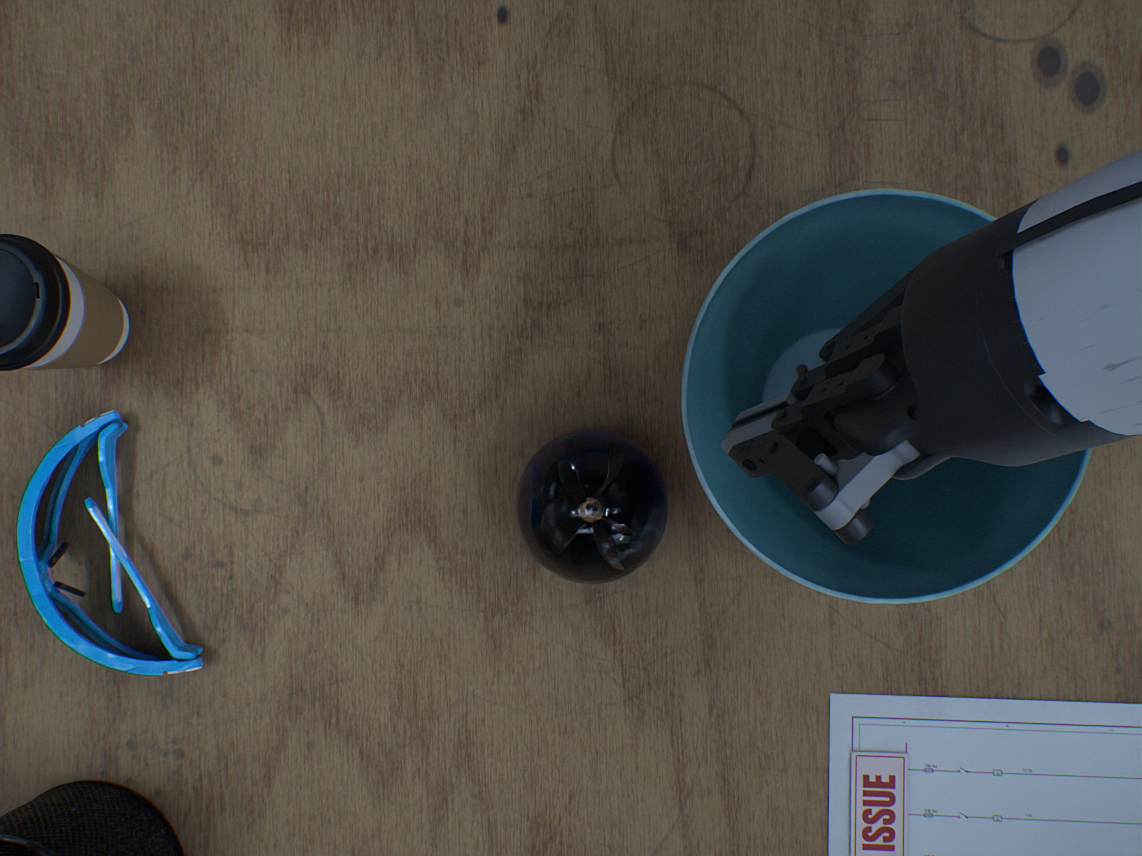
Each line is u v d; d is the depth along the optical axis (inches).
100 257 25.44
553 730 24.33
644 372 24.62
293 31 25.47
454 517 24.69
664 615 24.33
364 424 24.91
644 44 25.00
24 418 25.35
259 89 25.44
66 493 25.20
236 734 24.71
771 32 24.86
